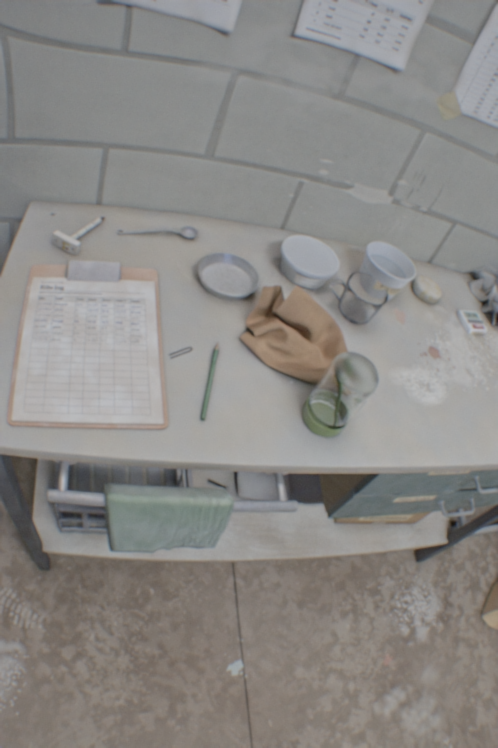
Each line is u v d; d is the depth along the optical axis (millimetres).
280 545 1305
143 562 1358
